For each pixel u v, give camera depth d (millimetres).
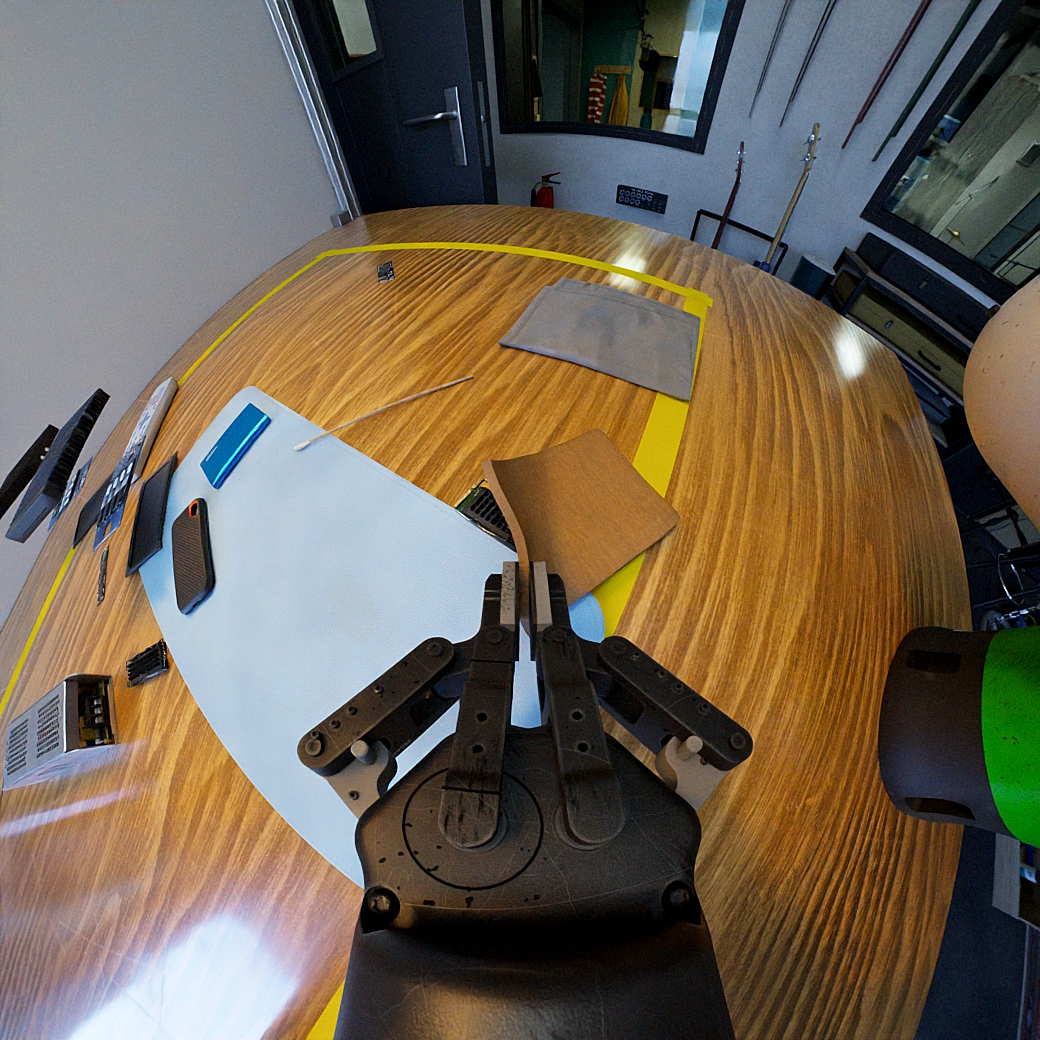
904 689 105
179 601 163
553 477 182
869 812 89
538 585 123
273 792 123
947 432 834
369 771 66
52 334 157
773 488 186
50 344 159
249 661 156
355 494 196
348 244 429
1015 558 526
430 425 217
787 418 210
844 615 147
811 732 122
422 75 299
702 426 207
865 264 624
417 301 289
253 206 331
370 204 722
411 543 181
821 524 173
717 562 170
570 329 246
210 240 306
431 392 229
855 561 160
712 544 174
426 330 263
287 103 227
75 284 155
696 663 150
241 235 353
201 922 72
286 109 235
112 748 119
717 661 149
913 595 141
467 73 286
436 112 385
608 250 332
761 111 473
